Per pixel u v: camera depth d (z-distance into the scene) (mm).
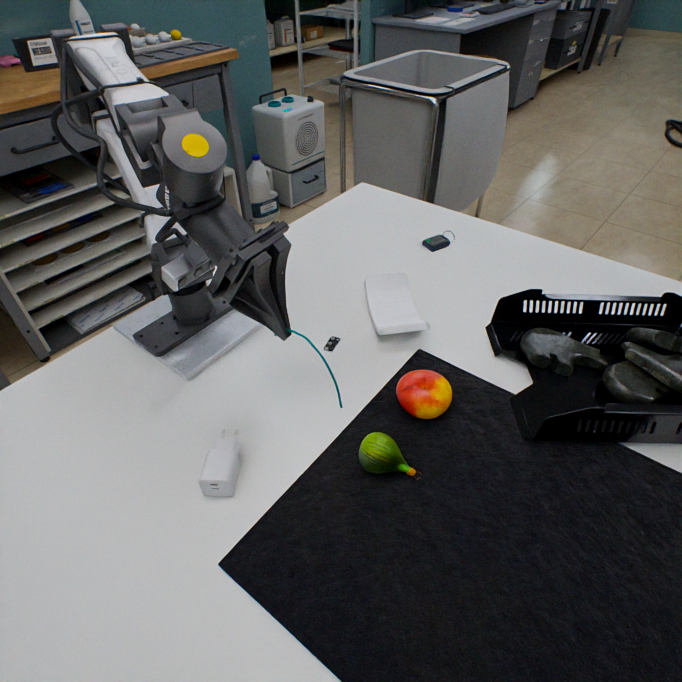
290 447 601
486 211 2657
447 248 950
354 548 500
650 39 6106
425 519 523
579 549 496
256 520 529
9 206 1561
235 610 461
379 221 1038
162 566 494
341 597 465
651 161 3151
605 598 460
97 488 562
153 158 466
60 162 1838
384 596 465
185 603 467
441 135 1709
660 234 2443
